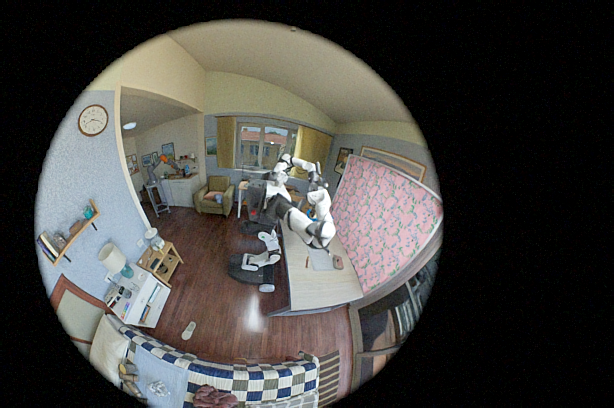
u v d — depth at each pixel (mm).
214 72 909
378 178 470
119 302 476
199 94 1202
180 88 745
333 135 1441
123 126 885
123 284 627
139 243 985
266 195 638
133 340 285
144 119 1101
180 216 2516
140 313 574
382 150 445
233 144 2083
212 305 1116
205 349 665
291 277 759
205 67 726
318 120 1348
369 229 620
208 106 1541
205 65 657
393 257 292
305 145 1778
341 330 632
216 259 1674
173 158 2433
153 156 2388
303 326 852
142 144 2111
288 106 1337
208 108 1575
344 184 1040
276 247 1024
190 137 2060
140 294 635
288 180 2445
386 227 412
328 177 1974
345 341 470
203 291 1251
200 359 427
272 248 1043
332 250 958
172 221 2350
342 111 749
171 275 1360
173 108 1107
